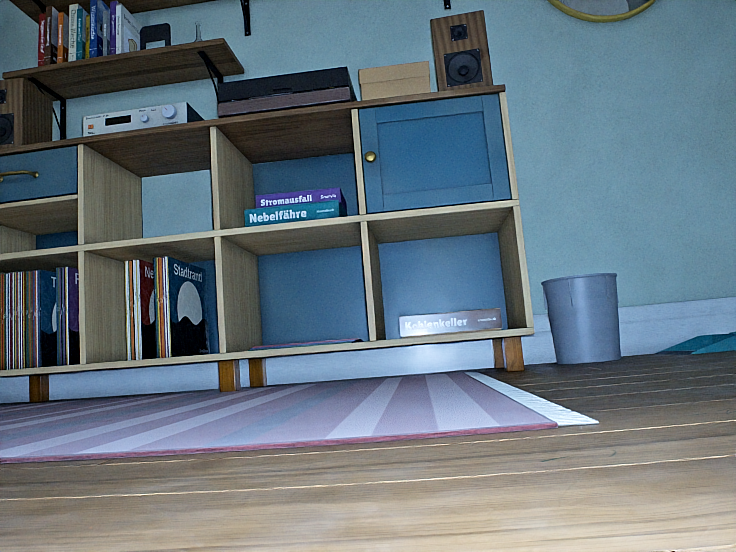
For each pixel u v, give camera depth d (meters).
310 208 1.757
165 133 1.798
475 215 1.736
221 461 0.525
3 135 1.932
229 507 0.354
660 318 1.981
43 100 2.069
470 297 2.017
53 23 2.152
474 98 1.706
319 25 2.261
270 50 2.268
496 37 2.183
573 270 2.047
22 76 2.110
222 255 1.733
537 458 0.426
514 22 2.183
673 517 0.263
